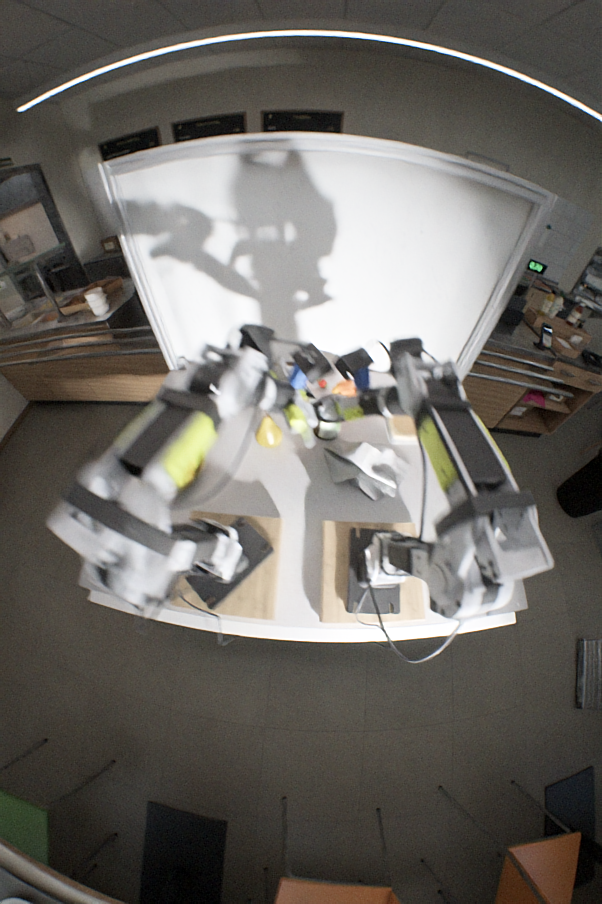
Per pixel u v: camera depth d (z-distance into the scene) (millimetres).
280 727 888
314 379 423
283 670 1055
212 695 959
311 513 671
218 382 292
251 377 336
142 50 569
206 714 900
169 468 223
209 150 385
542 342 1159
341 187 490
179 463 237
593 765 536
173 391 275
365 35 572
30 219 3060
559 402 1641
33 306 1566
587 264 2067
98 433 1856
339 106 1399
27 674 834
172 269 684
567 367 1240
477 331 779
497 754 720
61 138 1272
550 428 1835
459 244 568
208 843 493
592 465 1299
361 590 537
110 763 654
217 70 1102
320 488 713
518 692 900
